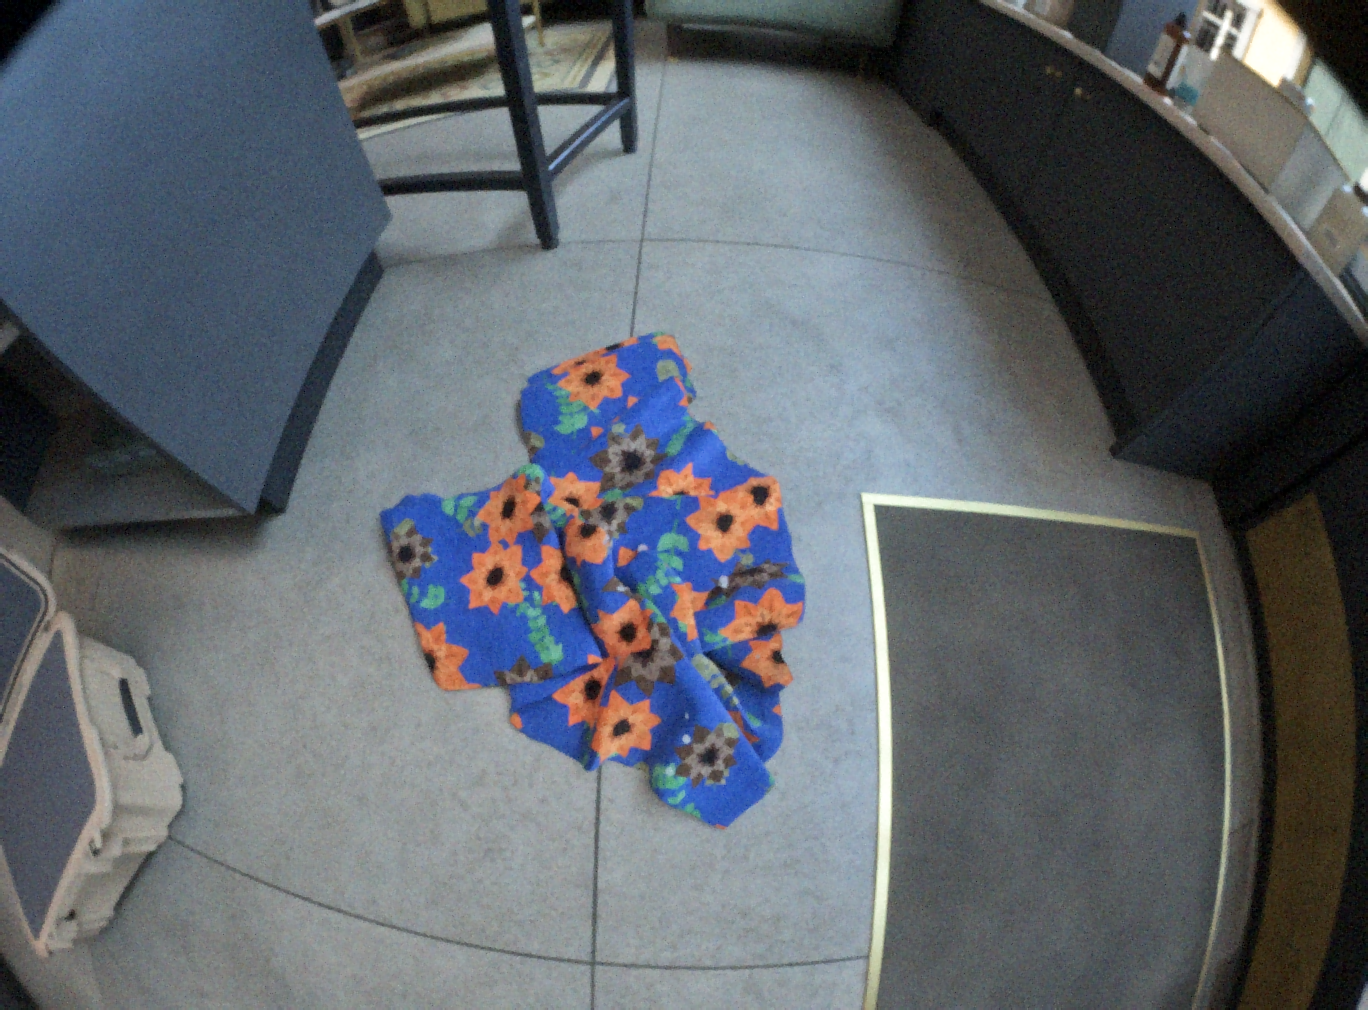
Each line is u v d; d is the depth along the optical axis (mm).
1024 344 618
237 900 385
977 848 407
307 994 354
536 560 478
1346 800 182
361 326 638
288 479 540
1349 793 180
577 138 587
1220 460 483
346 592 504
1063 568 498
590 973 384
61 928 217
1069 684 455
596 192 728
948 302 639
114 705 370
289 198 386
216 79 193
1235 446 441
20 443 426
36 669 310
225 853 403
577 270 654
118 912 346
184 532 536
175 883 380
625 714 426
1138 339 457
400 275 674
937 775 433
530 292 641
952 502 526
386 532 496
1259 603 442
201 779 430
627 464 532
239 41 184
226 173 278
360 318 645
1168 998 294
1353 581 236
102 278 186
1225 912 324
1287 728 347
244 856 404
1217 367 332
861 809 431
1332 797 214
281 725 456
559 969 385
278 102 294
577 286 642
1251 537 461
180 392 316
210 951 355
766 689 449
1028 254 699
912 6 696
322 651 483
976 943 373
